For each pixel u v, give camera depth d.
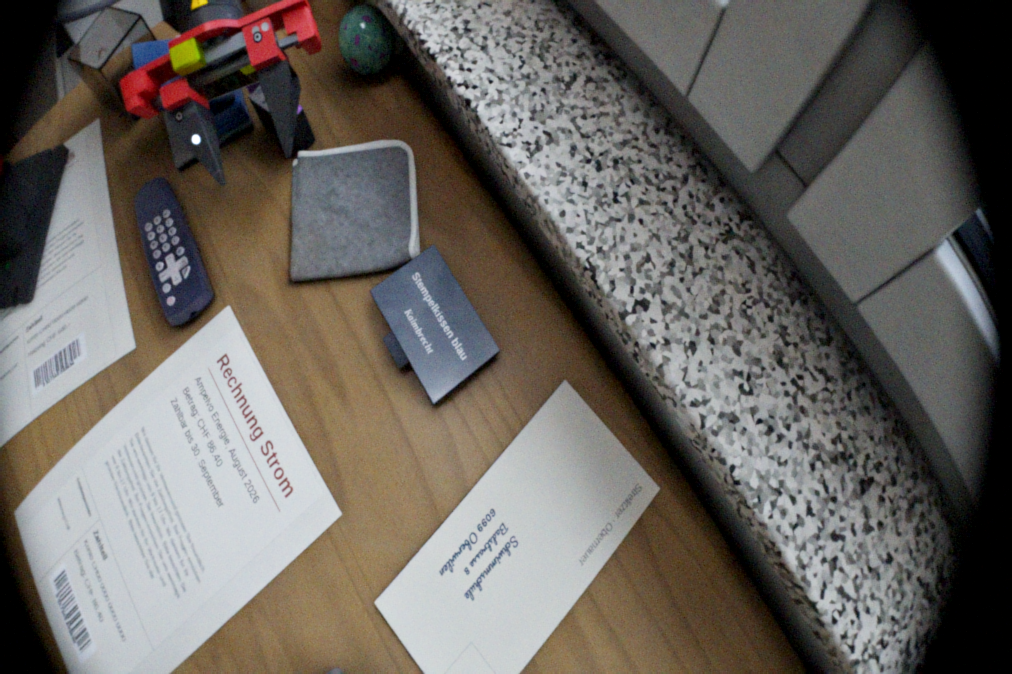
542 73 0.370
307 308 0.431
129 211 0.464
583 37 0.382
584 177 0.341
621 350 0.415
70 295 0.435
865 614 0.253
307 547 0.371
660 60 0.314
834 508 0.272
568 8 0.393
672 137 0.352
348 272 0.432
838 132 0.245
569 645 0.351
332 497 0.382
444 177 0.472
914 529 0.267
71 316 0.428
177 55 0.318
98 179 0.476
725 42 0.261
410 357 0.401
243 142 0.487
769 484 0.277
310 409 0.404
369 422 0.401
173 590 0.357
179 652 0.343
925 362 0.236
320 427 0.399
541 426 0.396
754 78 0.257
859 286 0.258
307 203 0.454
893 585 0.257
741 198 0.338
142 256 0.448
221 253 0.448
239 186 0.471
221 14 0.323
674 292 0.314
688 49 0.288
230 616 0.353
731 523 0.383
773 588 0.366
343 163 0.468
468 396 0.407
